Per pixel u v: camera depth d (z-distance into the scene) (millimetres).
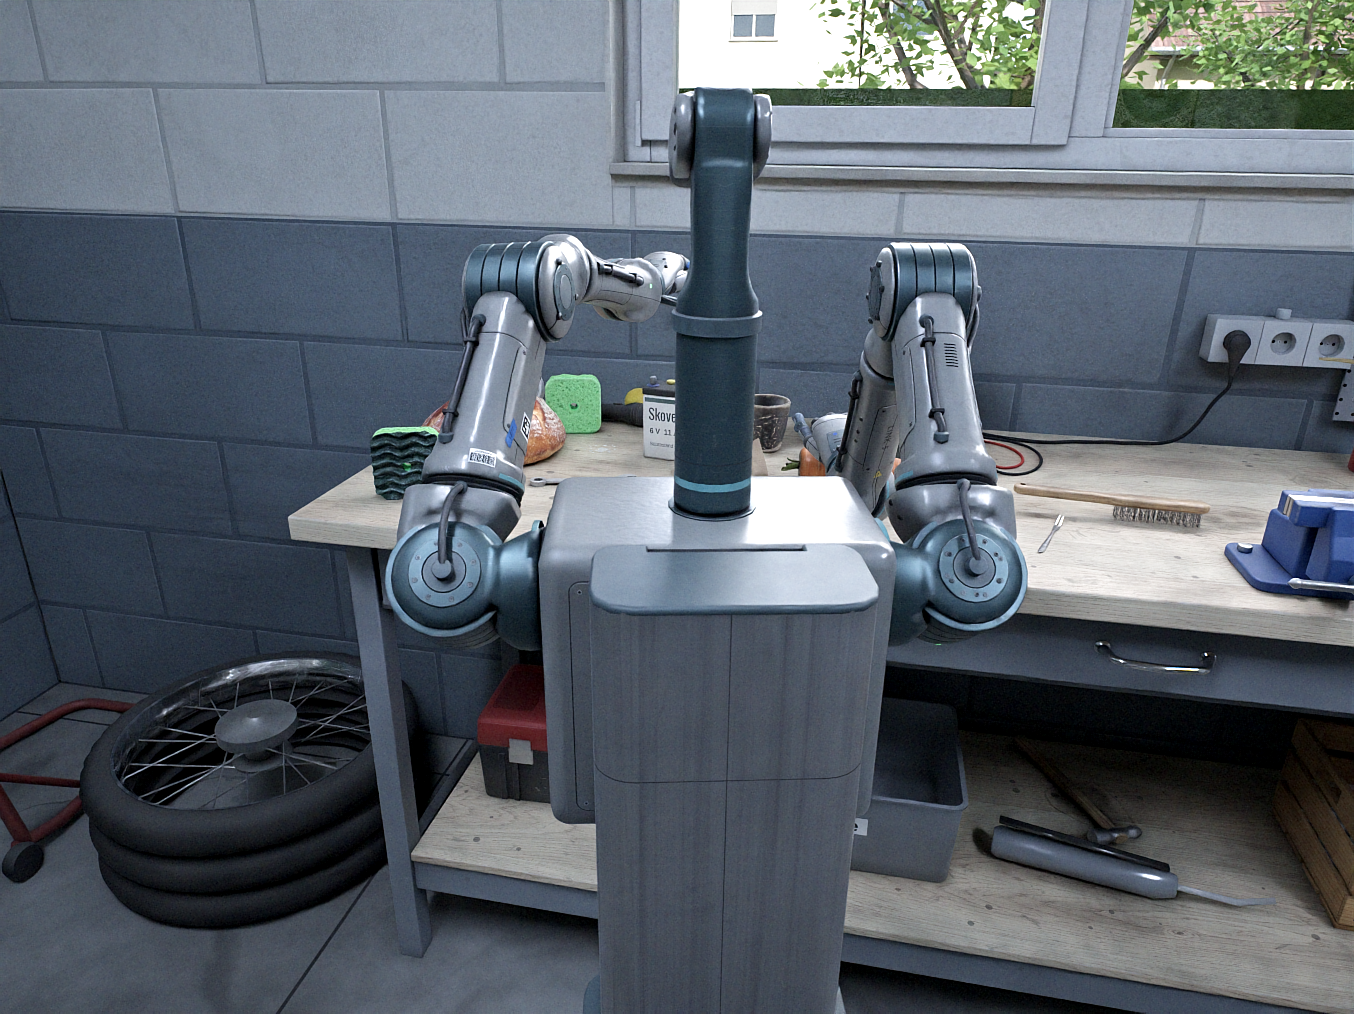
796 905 611
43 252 2040
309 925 1757
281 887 1747
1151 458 1611
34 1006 1587
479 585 709
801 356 1788
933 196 1636
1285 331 1556
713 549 609
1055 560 1209
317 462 2099
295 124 1820
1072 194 1587
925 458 769
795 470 1529
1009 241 1640
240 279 1968
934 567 728
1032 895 1527
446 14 1688
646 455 1579
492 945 1719
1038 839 1573
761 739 560
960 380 802
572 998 1615
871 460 1076
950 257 844
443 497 733
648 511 705
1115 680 1214
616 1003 644
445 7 1684
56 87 1894
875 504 1131
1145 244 1598
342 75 1766
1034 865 1568
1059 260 1633
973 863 1593
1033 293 1662
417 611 704
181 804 2071
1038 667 1230
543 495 1407
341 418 2044
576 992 1626
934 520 750
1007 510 757
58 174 1963
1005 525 752
